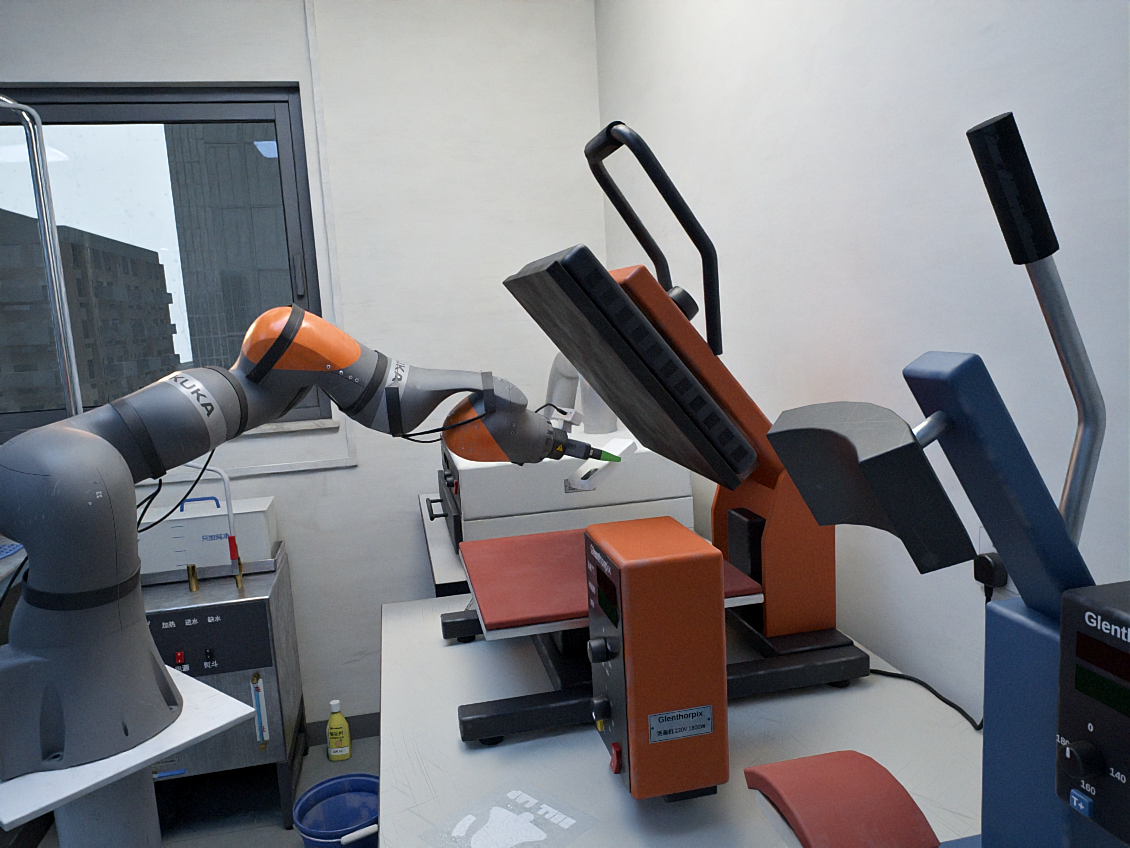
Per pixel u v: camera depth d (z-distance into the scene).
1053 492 0.902
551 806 0.908
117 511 1.101
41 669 1.087
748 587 1.087
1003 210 0.559
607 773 0.965
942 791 0.894
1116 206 0.795
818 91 1.300
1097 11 0.797
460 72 2.435
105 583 1.107
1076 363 0.582
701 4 1.713
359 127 2.397
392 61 2.392
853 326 1.260
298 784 2.396
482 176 2.488
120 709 1.121
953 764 0.943
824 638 1.189
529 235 2.541
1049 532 0.571
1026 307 0.917
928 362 0.572
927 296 1.082
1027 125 0.893
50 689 1.090
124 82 2.263
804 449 0.597
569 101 2.513
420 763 1.011
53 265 2.208
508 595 1.107
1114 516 0.827
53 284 2.210
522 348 2.583
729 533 1.311
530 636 1.330
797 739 1.015
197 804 2.325
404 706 1.161
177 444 1.238
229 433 1.310
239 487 2.460
